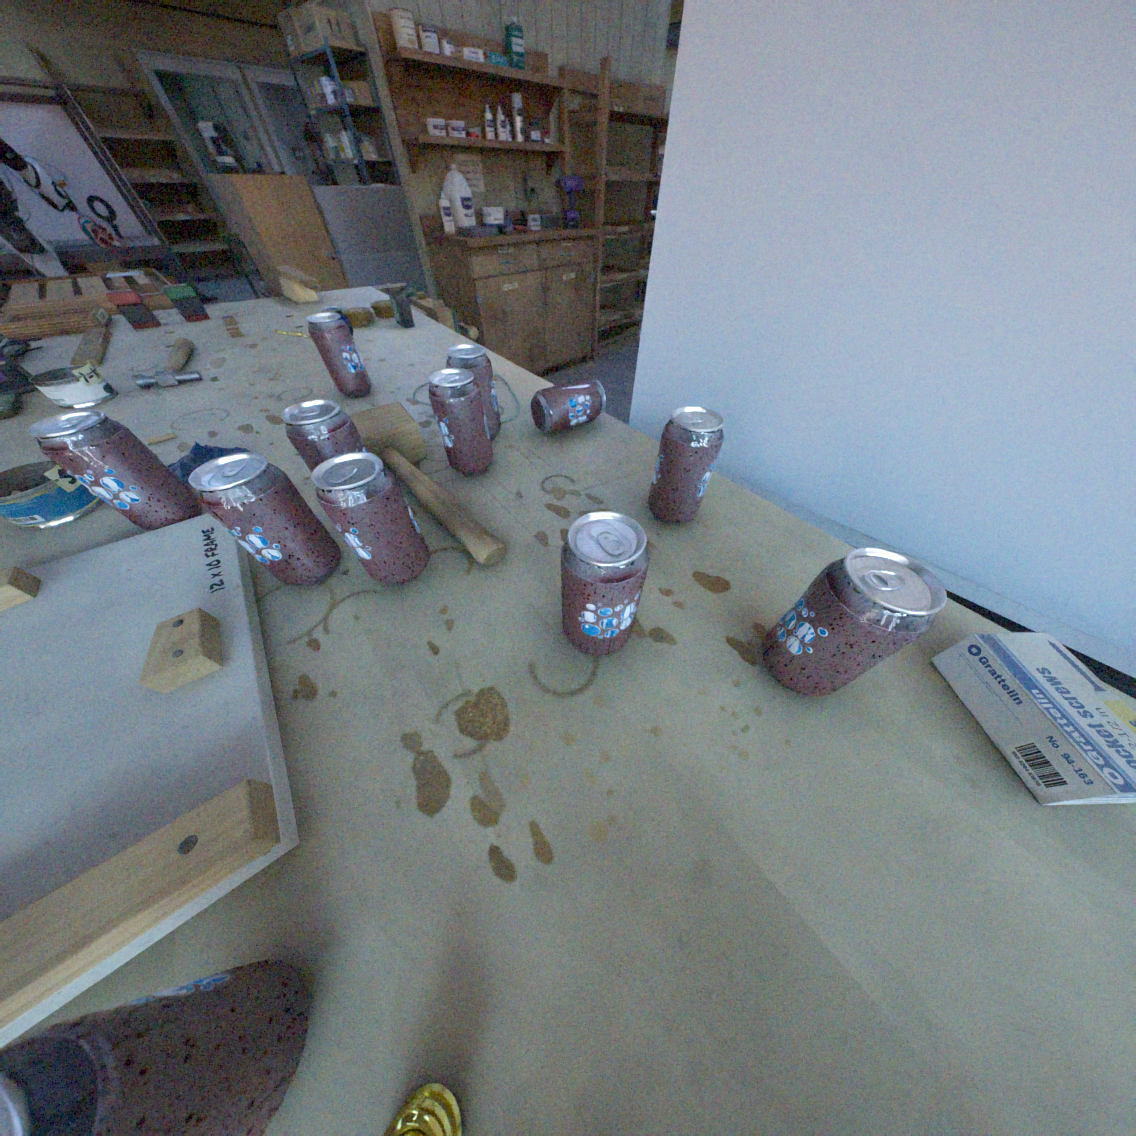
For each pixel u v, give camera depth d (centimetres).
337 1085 16.3
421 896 20.6
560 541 40.8
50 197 221.7
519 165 244.0
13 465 50.4
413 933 19.6
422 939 19.4
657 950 19.2
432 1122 14.2
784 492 55.4
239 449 51.5
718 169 40.8
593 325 312.8
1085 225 27.4
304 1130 15.5
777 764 25.4
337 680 29.3
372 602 34.7
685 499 39.0
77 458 33.1
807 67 32.7
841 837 22.6
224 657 28.6
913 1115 15.9
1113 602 36.9
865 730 27.0
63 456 32.7
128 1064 10.4
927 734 26.8
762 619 33.8
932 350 36.5
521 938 19.5
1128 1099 16.2
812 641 24.0
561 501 45.8
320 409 36.0
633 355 343.9
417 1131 14.0
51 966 15.8
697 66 37.6
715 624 33.3
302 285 109.3
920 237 33.3
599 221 261.3
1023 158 27.8
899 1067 16.7
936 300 34.6
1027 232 29.3
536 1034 17.3
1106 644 39.3
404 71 184.2
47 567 35.0
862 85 31.1
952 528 43.1
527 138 237.9
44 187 217.6
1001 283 31.5
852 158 33.6
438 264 234.5
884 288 36.6
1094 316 29.2
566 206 273.2
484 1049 17.0
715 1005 17.9
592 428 59.3
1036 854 22.1
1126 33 23.1
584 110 233.3
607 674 29.9
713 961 18.9
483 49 200.3
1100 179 26.1
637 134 291.0
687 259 47.9
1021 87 26.4
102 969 17.8
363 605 34.5
